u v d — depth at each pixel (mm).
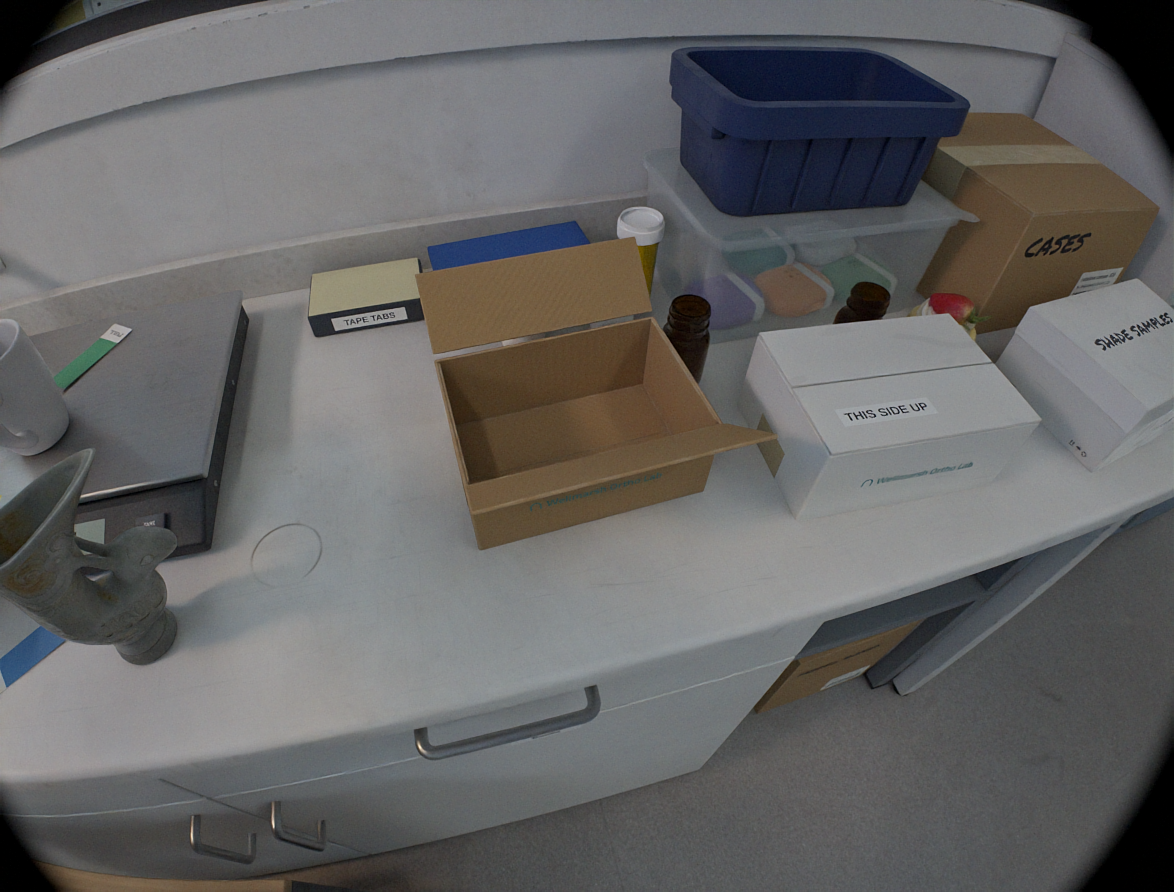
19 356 416
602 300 512
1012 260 562
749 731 1190
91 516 445
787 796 1106
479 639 419
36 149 512
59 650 403
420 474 515
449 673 403
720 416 560
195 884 450
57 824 511
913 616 856
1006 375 580
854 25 625
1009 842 1018
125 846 616
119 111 518
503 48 580
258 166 603
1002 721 1178
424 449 534
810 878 1009
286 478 512
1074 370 504
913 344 494
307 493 502
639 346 542
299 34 511
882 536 472
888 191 553
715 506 492
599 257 512
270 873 928
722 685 619
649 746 768
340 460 526
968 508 489
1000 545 464
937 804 1079
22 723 364
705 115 499
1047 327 520
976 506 490
